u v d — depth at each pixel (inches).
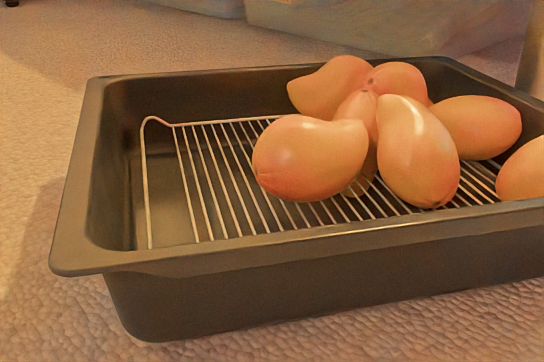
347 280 13.86
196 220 19.26
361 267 13.71
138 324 13.06
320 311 14.33
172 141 24.71
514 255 15.05
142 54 42.99
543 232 14.77
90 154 15.90
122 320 13.40
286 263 12.93
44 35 50.51
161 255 11.32
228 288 12.93
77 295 16.45
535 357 13.75
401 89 21.06
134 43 46.53
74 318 15.53
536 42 23.61
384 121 18.19
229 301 13.20
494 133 19.62
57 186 22.94
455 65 25.32
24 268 17.76
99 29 52.30
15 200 21.94
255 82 24.67
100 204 14.70
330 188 17.41
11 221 20.47
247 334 14.76
